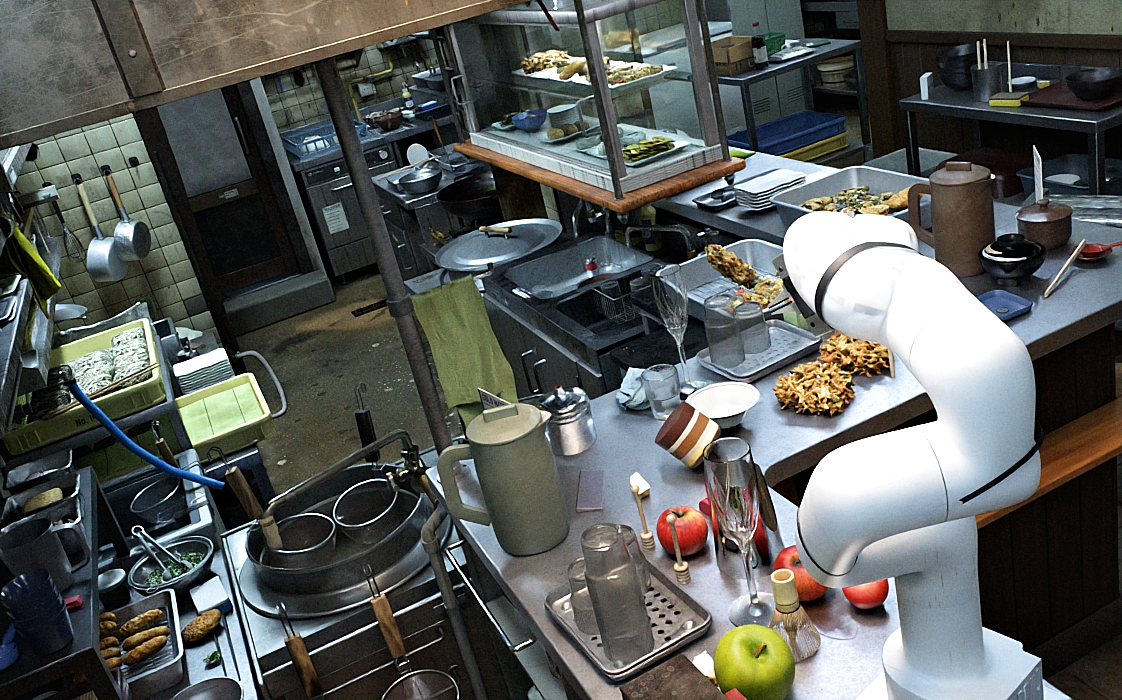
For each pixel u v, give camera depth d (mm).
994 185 3728
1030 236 2144
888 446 810
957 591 993
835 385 1749
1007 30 3824
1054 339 1834
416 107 6679
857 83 5649
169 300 4462
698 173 2610
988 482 790
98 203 4045
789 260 971
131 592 2363
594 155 2892
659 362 2168
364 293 6026
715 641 1302
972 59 3724
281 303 5870
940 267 878
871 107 4629
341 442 4279
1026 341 1817
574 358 2750
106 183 4012
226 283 6067
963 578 988
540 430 1520
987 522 1911
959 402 771
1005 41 3827
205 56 1141
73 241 3952
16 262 2347
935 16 4125
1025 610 2234
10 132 1085
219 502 3051
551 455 1549
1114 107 3236
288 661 1969
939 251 2131
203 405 3208
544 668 1778
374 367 4948
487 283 3314
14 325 1927
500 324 3295
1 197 2850
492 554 1591
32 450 2702
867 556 970
